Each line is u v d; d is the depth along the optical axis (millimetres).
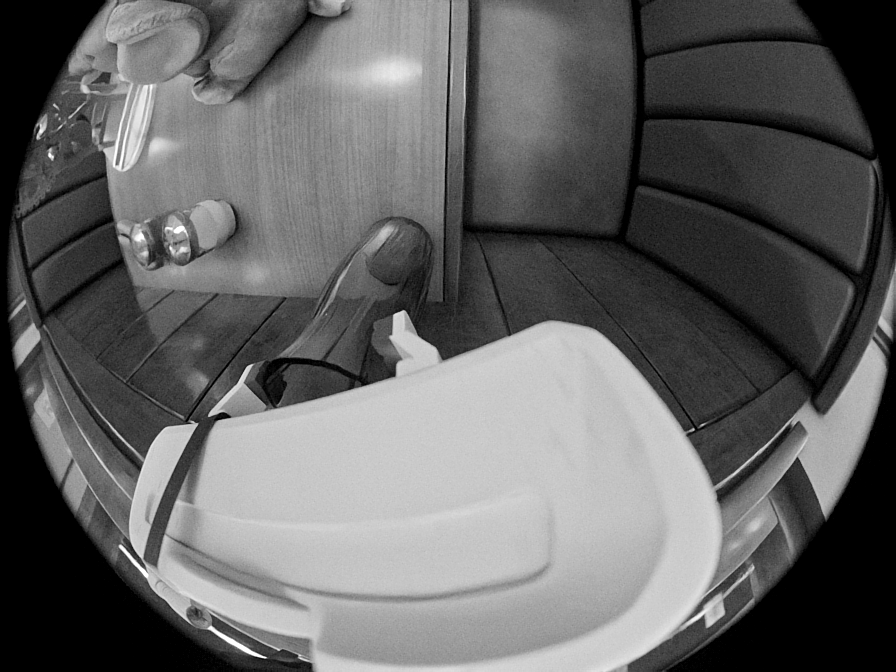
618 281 374
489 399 51
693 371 186
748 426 103
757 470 66
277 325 248
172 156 202
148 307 240
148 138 177
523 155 496
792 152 110
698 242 336
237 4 74
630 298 324
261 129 209
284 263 283
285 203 250
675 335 242
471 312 290
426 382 60
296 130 215
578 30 354
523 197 537
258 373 100
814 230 101
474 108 455
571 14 335
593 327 264
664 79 317
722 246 283
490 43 385
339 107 208
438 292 304
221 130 201
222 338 215
